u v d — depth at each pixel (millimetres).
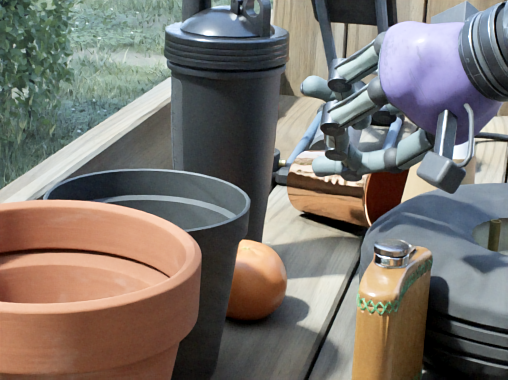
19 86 6081
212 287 737
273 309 865
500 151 1346
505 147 1364
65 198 786
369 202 1097
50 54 6345
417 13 1582
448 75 745
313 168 867
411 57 750
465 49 735
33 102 6111
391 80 757
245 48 871
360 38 1610
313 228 1071
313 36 1625
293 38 1632
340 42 1618
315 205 1068
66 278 672
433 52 746
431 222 846
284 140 1354
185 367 749
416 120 772
